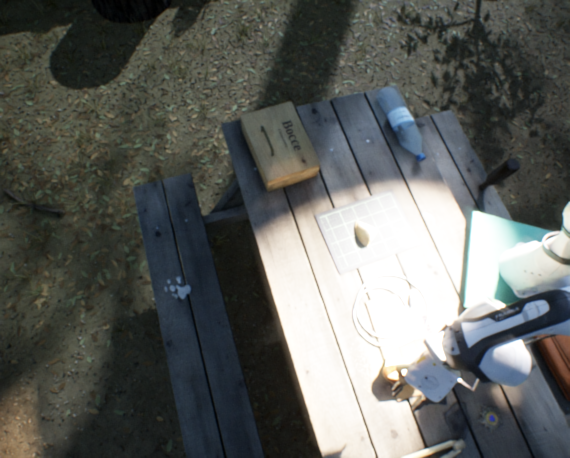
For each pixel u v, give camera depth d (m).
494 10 2.656
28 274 1.773
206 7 2.458
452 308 1.128
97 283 1.785
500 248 1.177
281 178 1.153
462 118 2.297
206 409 1.246
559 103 2.406
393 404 1.021
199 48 2.334
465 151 1.691
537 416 1.039
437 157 1.667
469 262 1.153
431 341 0.804
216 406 1.252
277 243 1.157
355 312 1.101
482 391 1.051
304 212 1.200
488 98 2.373
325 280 1.128
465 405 1.035
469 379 1.060
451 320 1.115
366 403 1.017
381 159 1.293
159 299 1.359
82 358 1.665
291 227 1.179
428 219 1.226
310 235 1.174
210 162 2.057
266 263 1.132
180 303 1.360
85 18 2.345
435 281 1.154
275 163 1.154
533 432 1.024
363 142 1.311
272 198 1.209
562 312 0.567
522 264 1.067
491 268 1.151
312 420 0.992
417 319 1.103
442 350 0.715
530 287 1.093
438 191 1.266
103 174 1.942
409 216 1.225
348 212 1.209
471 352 0.657
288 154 1.169
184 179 1.534
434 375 0.840
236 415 1.247
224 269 1.857
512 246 1.183
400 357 1.061
